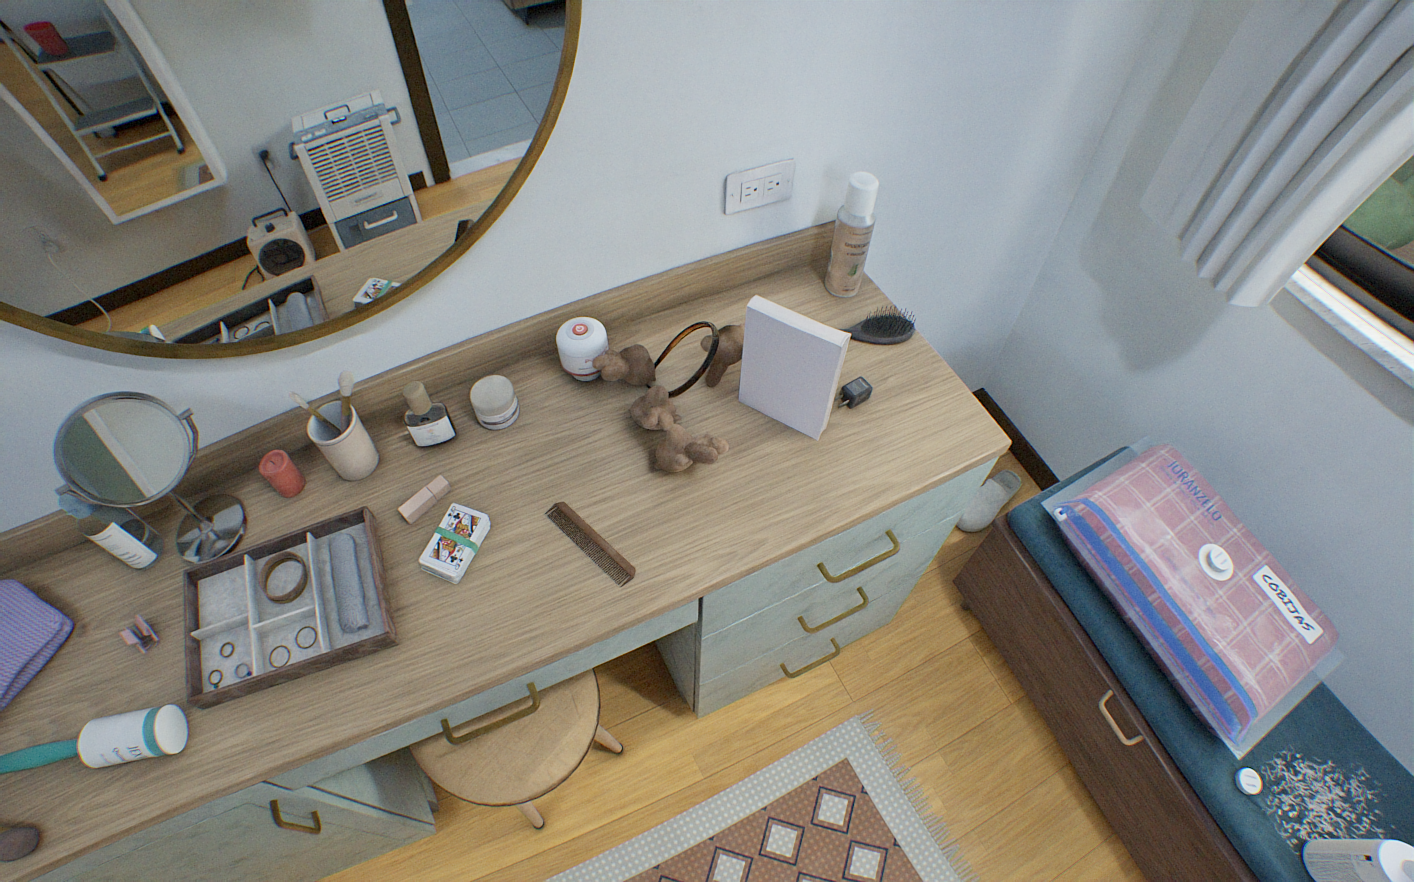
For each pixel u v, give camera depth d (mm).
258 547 845
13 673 743
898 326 1056
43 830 675
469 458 958
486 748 1072
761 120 908
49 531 832
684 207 978
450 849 1380
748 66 828
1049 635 1319
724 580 871
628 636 882
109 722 691
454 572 849
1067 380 1632
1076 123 1187
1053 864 1351
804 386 905
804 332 830
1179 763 1062
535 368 1044
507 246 894
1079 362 1571
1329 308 946
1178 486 1162
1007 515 1360
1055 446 1761
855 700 1566
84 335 657
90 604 827
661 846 1393
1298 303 1015
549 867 1368
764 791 1456
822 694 1575
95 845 677
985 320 1650
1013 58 990
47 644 776
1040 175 1274
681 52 773
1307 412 1066
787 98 894
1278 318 1057
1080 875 1334
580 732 1105
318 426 889
